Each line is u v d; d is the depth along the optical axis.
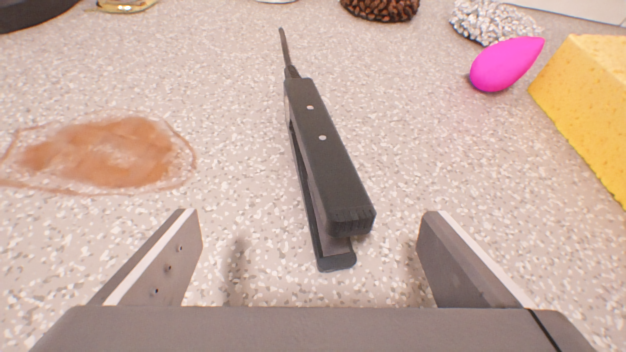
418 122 0.255
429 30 0.359
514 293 0.074
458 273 0.089
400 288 0.168
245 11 0.348
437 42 0.343
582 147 0.245
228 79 0.269
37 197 0.183
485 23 0.335
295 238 0.181
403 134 0.245
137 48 0.285
